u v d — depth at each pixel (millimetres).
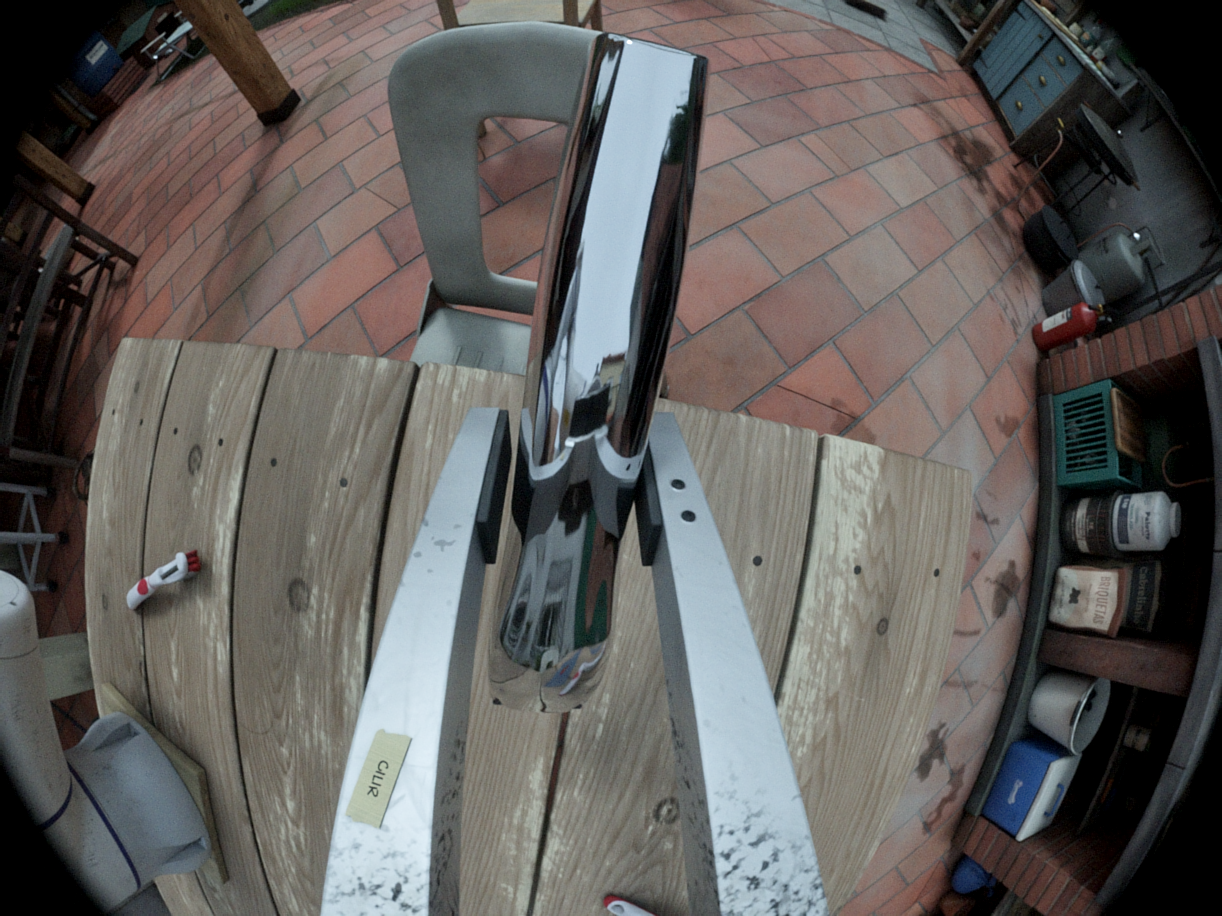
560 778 252
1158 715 449
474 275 603
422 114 345
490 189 1178
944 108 1347
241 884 213
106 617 246
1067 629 915
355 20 1351
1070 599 869
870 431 1110
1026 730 920
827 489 279
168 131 1276
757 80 1281
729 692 51
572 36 254
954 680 1026
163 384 277
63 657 645
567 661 98
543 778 252
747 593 270
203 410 276
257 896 213
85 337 1102
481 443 85
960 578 273
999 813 788
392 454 277
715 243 1164
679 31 1318
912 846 941
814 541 276
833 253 1176
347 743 249
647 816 249
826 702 261
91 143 1359
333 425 277
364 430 277
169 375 279
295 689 253
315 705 252
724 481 278
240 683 250
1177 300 657
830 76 1313
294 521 268
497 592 94
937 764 988
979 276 1200
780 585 271
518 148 1198
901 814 964
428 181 437
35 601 914
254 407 277
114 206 1207
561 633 91
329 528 268
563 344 64
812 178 1214
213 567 261
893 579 273
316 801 240
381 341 1109
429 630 55
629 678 262
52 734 92
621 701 260
